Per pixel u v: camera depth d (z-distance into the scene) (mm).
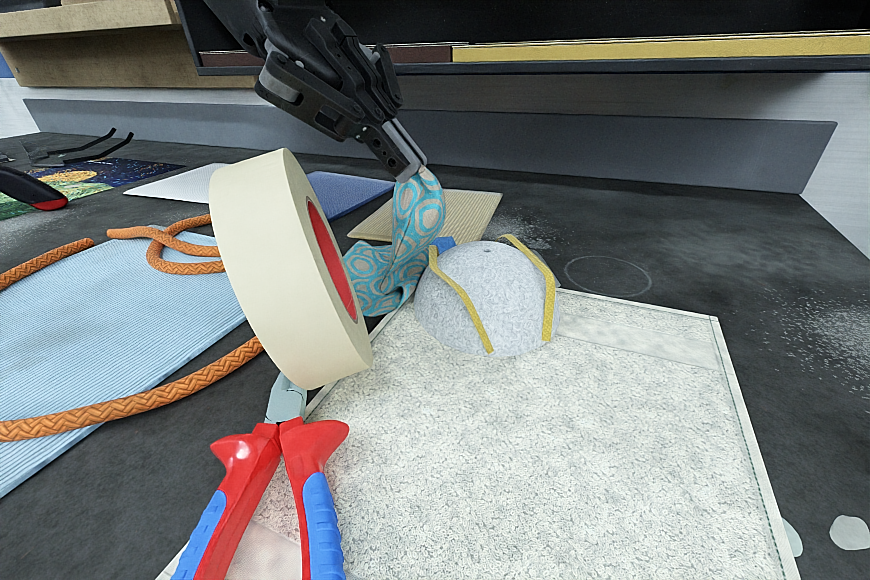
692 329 274
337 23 246
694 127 512
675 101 531
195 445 211
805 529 166
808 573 152
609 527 165
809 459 193
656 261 367
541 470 187
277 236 162
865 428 207
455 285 254
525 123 593
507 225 451
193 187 596
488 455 195
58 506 184
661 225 437
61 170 734
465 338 256
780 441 202
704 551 156
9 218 523
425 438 205
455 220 459
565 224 448
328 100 222
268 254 161
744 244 391
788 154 488
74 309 321
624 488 179
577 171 599
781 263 357
